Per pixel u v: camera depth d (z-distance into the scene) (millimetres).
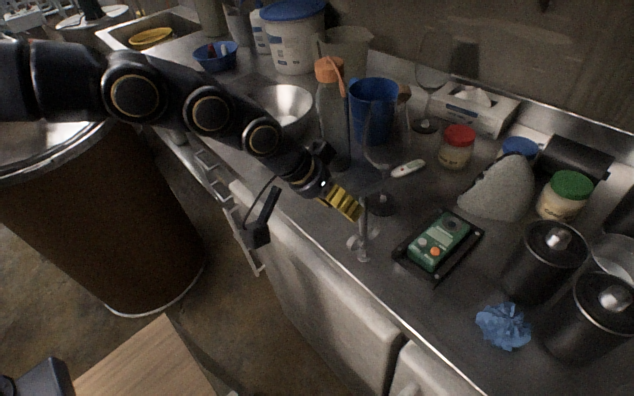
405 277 530
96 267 1191
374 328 531
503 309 432
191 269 1551
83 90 208
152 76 225
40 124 1052
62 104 206
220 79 1152
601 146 673
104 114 225
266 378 1247
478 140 761
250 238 340
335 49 1163
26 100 196
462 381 427
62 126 1024
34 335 1462
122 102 222
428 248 523
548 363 416
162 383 592
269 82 1053
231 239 1765
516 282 455
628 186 613
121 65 213
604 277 368
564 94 691
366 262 558
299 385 1218
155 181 1290
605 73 614
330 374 1235
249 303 1484
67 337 1442
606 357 412
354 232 606
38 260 1791
